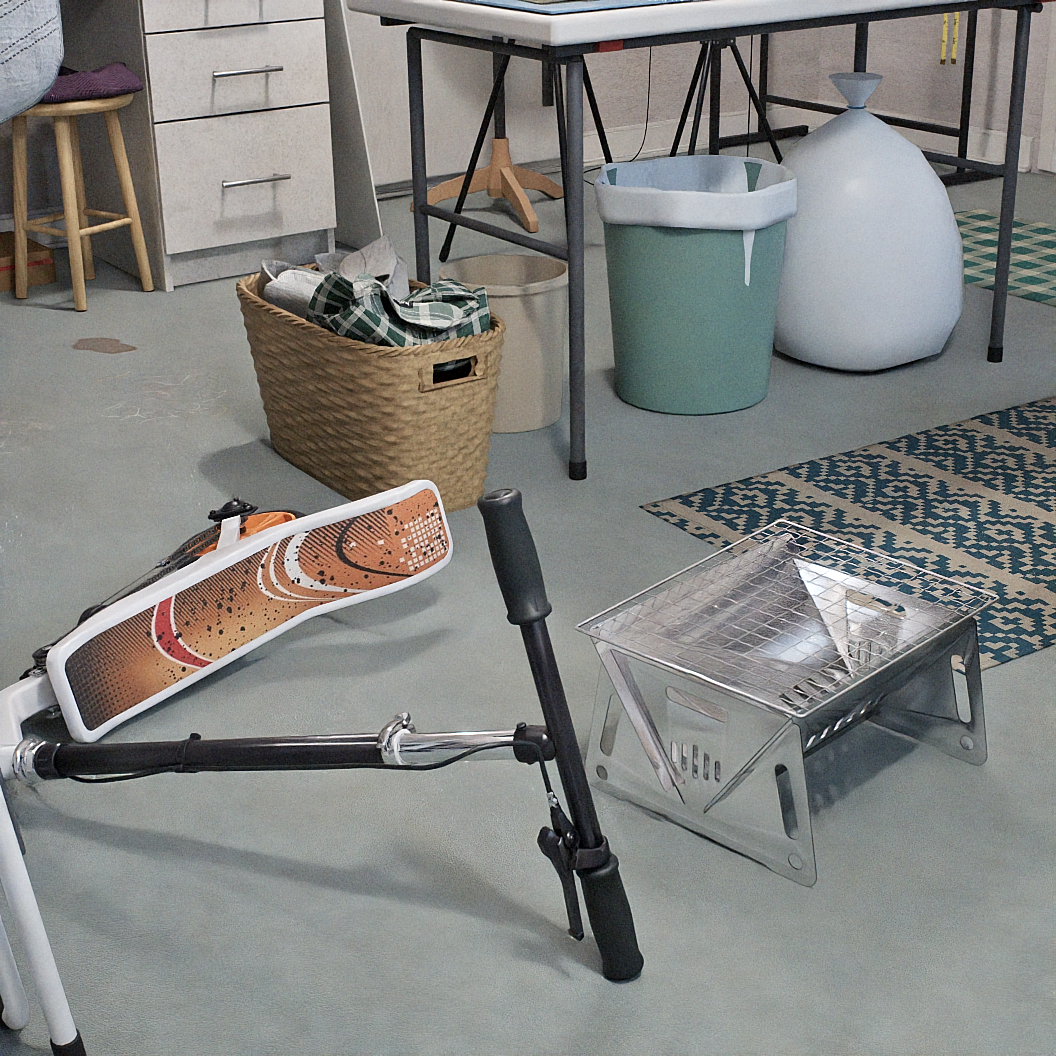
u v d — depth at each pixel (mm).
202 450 3053
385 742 1664
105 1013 1639
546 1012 1628
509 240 2892
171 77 3871
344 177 4316
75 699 2057
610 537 2664
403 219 4691
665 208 2998
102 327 3779
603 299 3915
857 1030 1597
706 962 1694
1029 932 1729
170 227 3977
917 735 2071
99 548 2660
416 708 2175
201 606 2199
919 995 1642
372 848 1888
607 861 1641
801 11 2767
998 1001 1631
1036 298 3852
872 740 2082
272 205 4103
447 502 2756
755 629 1882
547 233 4512
